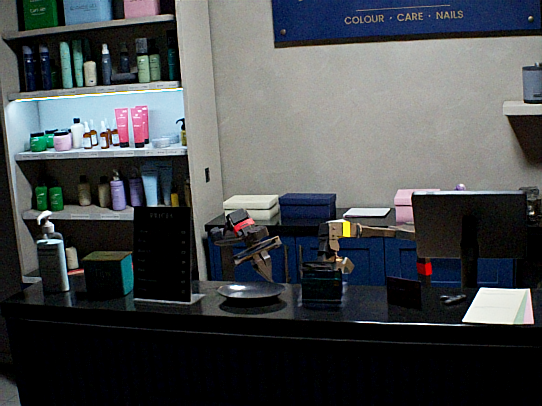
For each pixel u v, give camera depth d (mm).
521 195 1729
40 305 1830
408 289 1649
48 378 1929
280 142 3501
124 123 3524
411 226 2479
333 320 1603
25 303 1848
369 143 3373
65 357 1896
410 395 1630
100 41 3649
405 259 3107
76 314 1801
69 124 3796
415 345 1616
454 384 1592
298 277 3262
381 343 1640
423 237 1872
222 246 2658
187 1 3256
